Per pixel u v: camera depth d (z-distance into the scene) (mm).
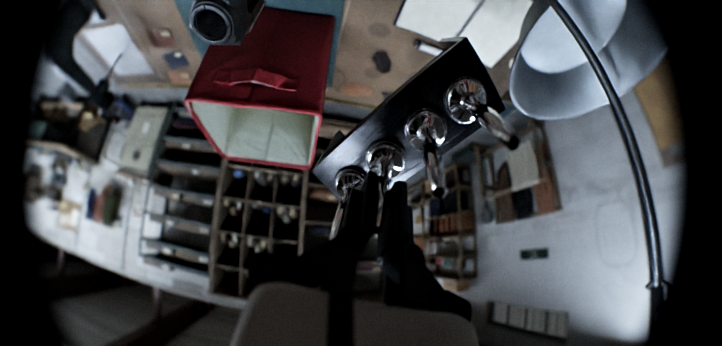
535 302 1743
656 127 602
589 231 1273
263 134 565
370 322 61
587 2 107
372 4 392
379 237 124
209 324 2469
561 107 229
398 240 97
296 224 2356
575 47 167
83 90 254
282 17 382
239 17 111
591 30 133
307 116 621
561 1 124
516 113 1990
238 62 316
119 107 1534
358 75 624
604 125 1161
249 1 124
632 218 824
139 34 339
